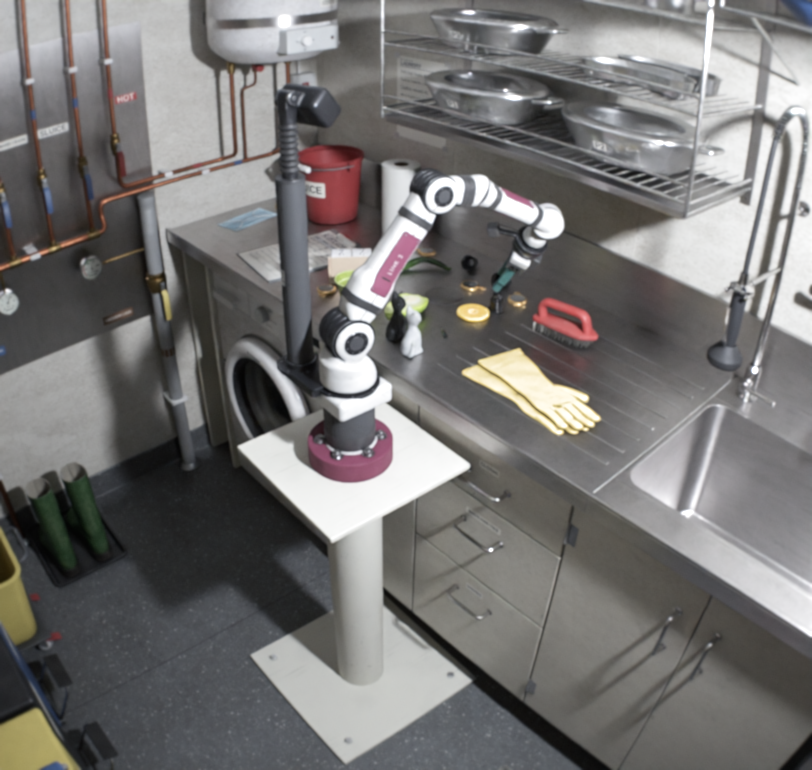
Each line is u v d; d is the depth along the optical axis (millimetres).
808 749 1171
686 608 1216
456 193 1280
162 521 2456
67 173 1961
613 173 1481
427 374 1600
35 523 2377
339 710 1852
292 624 2115
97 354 2312
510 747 1764
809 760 1087
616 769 1555
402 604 2189
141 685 1892
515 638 1674
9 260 1909
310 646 2033
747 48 1277
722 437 1539
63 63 1786
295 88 1190
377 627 1800
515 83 1760
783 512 1462
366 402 1395
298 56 1918
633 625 1341
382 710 1855
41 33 1696
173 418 2645
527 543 1506
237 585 2234
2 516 2287
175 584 2223
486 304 1863
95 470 2496
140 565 2281
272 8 1774
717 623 1168
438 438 1608
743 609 1080
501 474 1488
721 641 1172
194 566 2292
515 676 1739
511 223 1985
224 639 2055
